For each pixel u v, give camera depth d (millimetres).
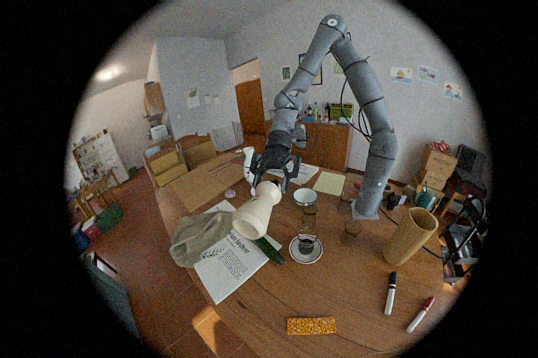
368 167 408
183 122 2468
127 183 2708
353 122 1829
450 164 895
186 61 1962
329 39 273
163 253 1097
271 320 242
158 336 404
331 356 146
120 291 516
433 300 153
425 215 258
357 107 1681
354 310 233
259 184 320
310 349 171
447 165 929
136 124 3048
